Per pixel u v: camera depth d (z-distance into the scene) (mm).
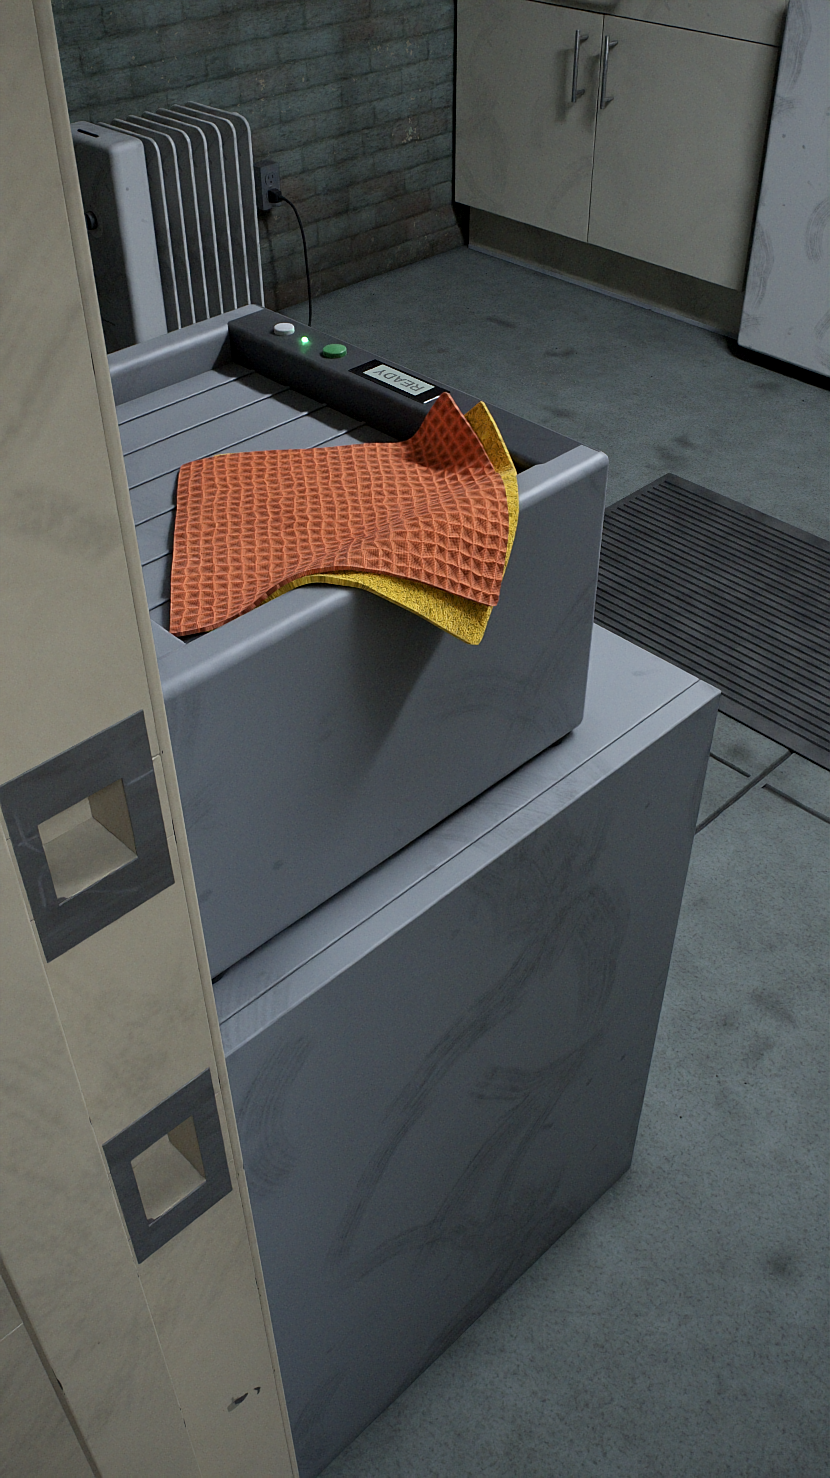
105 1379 423
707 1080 1589
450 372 3168
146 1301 418
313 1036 834
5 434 247
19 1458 431
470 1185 1158
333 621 724
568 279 3626
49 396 250
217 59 2987
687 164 3107
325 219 3446
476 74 3442
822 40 2671
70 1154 351
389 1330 1187
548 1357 1328
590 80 3193
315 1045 841
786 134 2830
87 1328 400
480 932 934
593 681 1050
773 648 2271
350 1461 1250
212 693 681
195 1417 515
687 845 1144
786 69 2759
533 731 944
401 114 3453
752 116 2925
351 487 855
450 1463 1248
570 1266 1405
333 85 3253
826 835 1918
